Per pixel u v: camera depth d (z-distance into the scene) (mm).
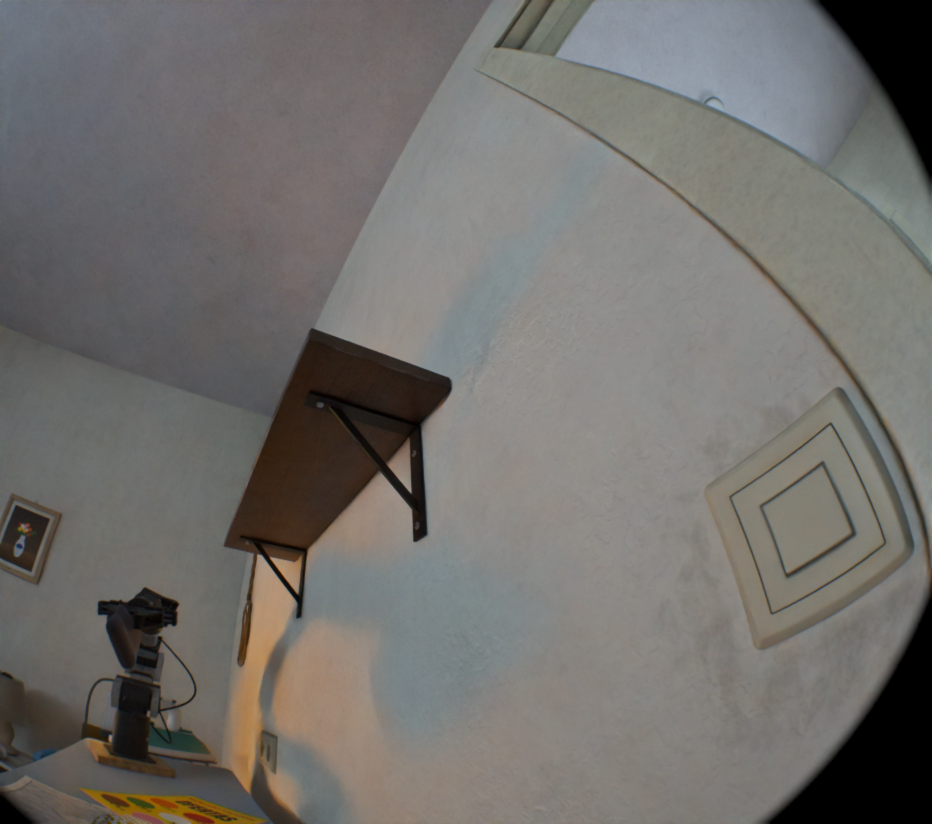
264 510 648
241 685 1066
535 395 310
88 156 1142
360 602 478
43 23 696
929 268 63
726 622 128
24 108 924
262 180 1308
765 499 127
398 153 1260
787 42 714
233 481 1927
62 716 895
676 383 197
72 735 867
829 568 90
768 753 75
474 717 239
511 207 437
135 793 305
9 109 901
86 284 1559
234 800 407
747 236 158
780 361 142
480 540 313
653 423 204
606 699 163
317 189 1346
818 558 98
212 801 376
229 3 847
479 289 452
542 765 173
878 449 87
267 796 557
